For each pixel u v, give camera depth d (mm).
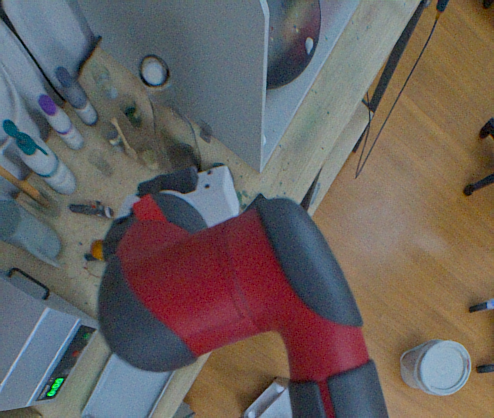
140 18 559
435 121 1593
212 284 191
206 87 619
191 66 592
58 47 662
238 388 1716
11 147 687
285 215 180
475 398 1904
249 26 460
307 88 748
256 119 620
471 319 1809
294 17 697
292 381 231
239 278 186
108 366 805
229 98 611
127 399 836
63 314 630
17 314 573
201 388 1692
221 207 310
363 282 1695
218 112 664
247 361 1696
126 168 742
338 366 194
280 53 706
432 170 1634
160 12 525
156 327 208
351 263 1669
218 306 199
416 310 1760
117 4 560
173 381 845
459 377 1607
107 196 748
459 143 1626
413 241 1688
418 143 1602
